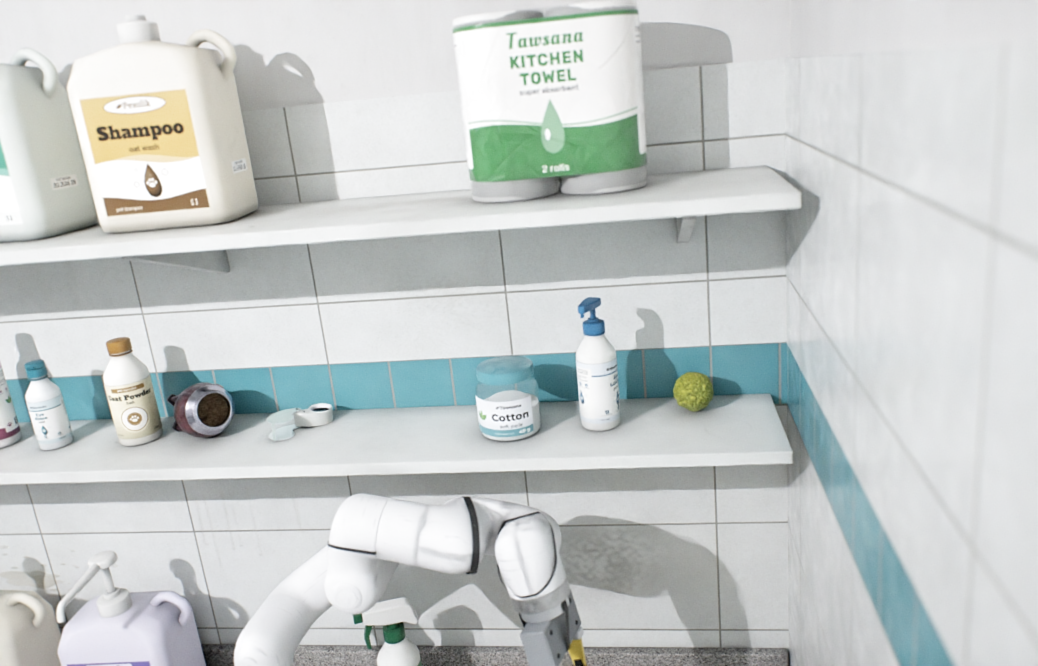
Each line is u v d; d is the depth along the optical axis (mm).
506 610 1420
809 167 975
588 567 1374
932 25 568
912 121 590
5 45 1251
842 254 830
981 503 500
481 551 1058
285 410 1281
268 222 1072
